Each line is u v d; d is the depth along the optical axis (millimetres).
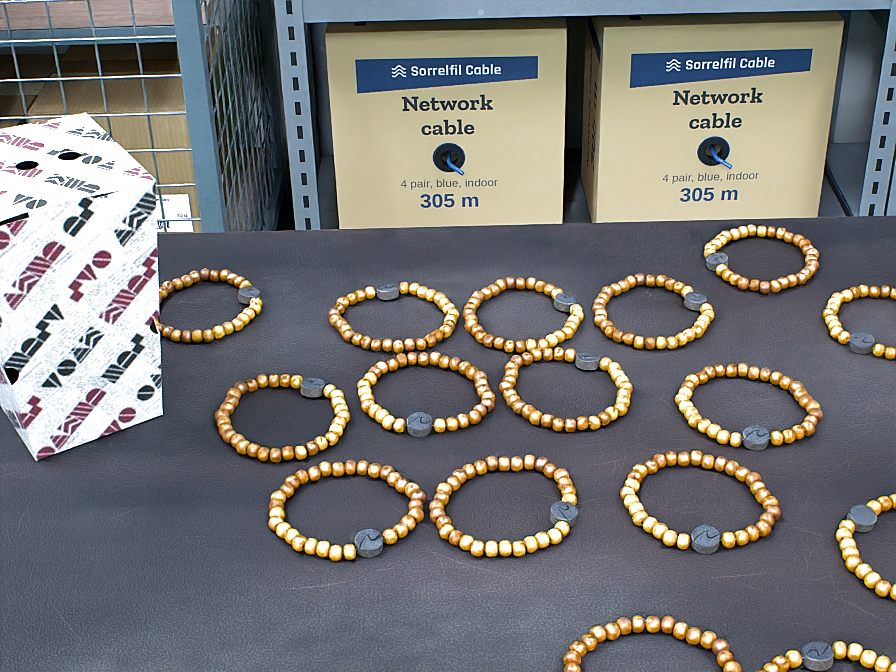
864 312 867
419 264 927
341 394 797
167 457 762
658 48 2095
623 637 644
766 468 743
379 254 939
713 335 849
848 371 815
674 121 2163
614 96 2137
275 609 664
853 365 820
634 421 780
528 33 2079
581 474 742
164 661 638
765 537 698
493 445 765
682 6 1946
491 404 786
